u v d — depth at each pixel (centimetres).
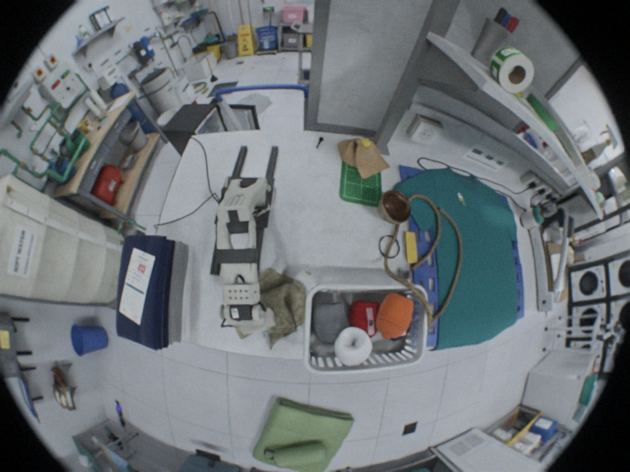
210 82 201.7
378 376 113.2
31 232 28.7
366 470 83.2
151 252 31.6
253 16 177.0
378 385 111.0
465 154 52.0
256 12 169.5
